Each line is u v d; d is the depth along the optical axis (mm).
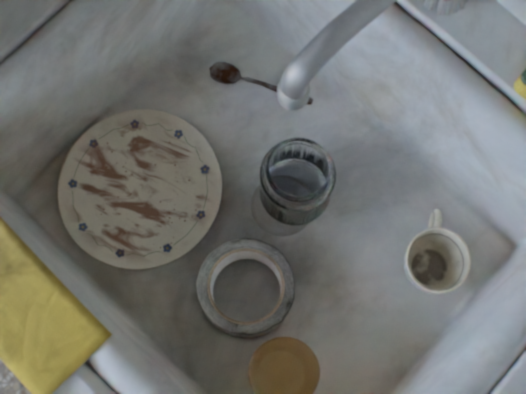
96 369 634
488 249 840
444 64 702
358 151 868
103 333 631
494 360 631
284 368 803
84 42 729
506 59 705
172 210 840
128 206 841
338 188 856
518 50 708
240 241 790
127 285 824
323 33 486
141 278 827
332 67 853
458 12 717
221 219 845
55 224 841
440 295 826
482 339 645
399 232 844
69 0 726
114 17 740
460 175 813
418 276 824
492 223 840
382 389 798
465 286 829
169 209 840
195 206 838
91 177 848
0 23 709
